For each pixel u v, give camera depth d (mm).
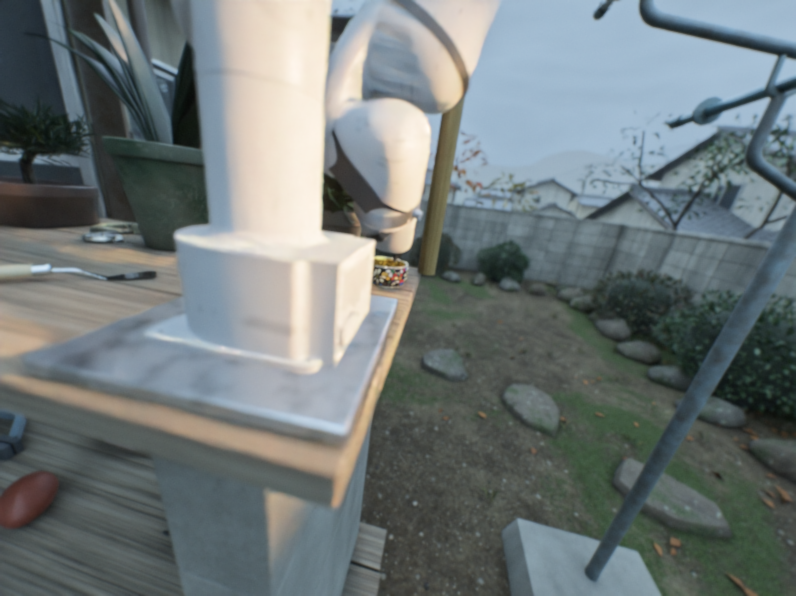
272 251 180
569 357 2661
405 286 430
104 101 1064
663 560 1130
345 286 192
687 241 3587
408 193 272
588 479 1441
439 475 1367
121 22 413
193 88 413
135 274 342
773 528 1309
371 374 207
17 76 931
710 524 1244
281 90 167
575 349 2836
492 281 5032
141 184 411
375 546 768
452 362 2258
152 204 425
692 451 1707
